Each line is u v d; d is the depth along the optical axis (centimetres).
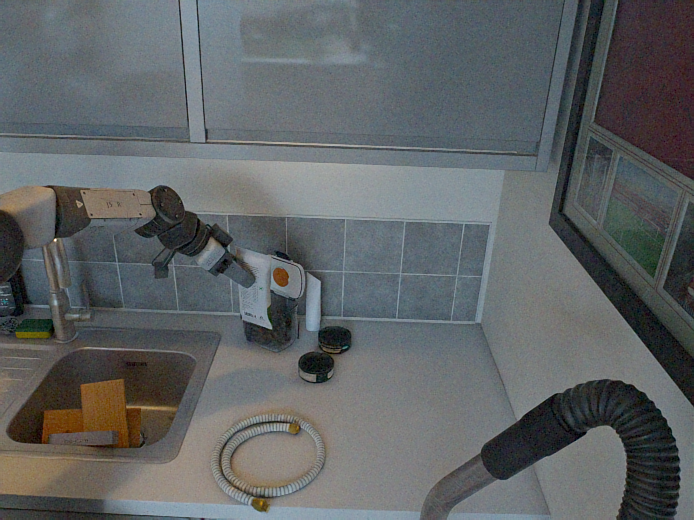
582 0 97.5
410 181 144.6
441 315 160.5
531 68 97.3
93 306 160.6
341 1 93.1
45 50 96.8
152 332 151.1
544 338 110.7
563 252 102.7
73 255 153.8
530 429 54.3
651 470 45.4
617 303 74.1
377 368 140.9
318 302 150.6
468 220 149.0
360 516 103.3
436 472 111.2
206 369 137.5
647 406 46.9
